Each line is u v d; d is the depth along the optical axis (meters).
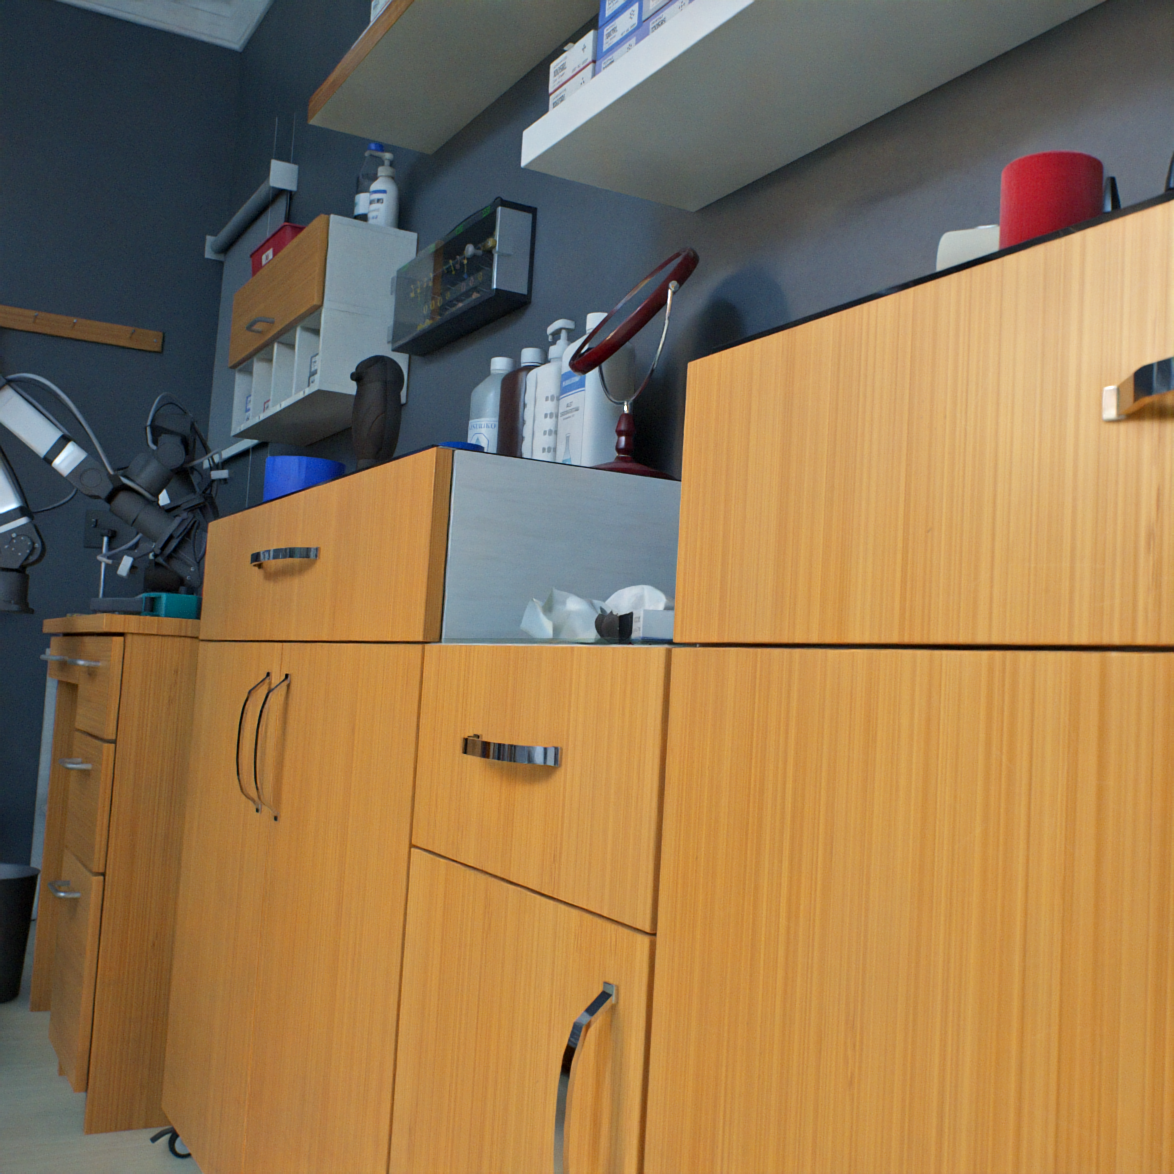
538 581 1.267
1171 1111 0.499
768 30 1.157
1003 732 0.588
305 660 1.523
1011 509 0.595
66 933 2.201
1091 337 0.564
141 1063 2.048
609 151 1.442
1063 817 0.555
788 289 1.429
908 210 1.269
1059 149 1.108
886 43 1.168
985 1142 0.577
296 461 1.827
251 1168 1.535
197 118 3.906
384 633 1.299
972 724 0.605
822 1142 0.670
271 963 1.537
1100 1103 0.527
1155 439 0.531
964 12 1.108
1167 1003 0.504
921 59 1.194
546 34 1.962
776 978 0.714
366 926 1.273
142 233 3.820
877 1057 0.640
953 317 0.639
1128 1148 0.514
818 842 0.693
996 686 0.594
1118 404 0.541
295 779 1.517
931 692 0.630
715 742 0.784
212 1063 1.729
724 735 0.776
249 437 2.919
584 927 0.901
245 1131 1.573
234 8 3.883
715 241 1.565
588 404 1.571
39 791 3.569
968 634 0.612
